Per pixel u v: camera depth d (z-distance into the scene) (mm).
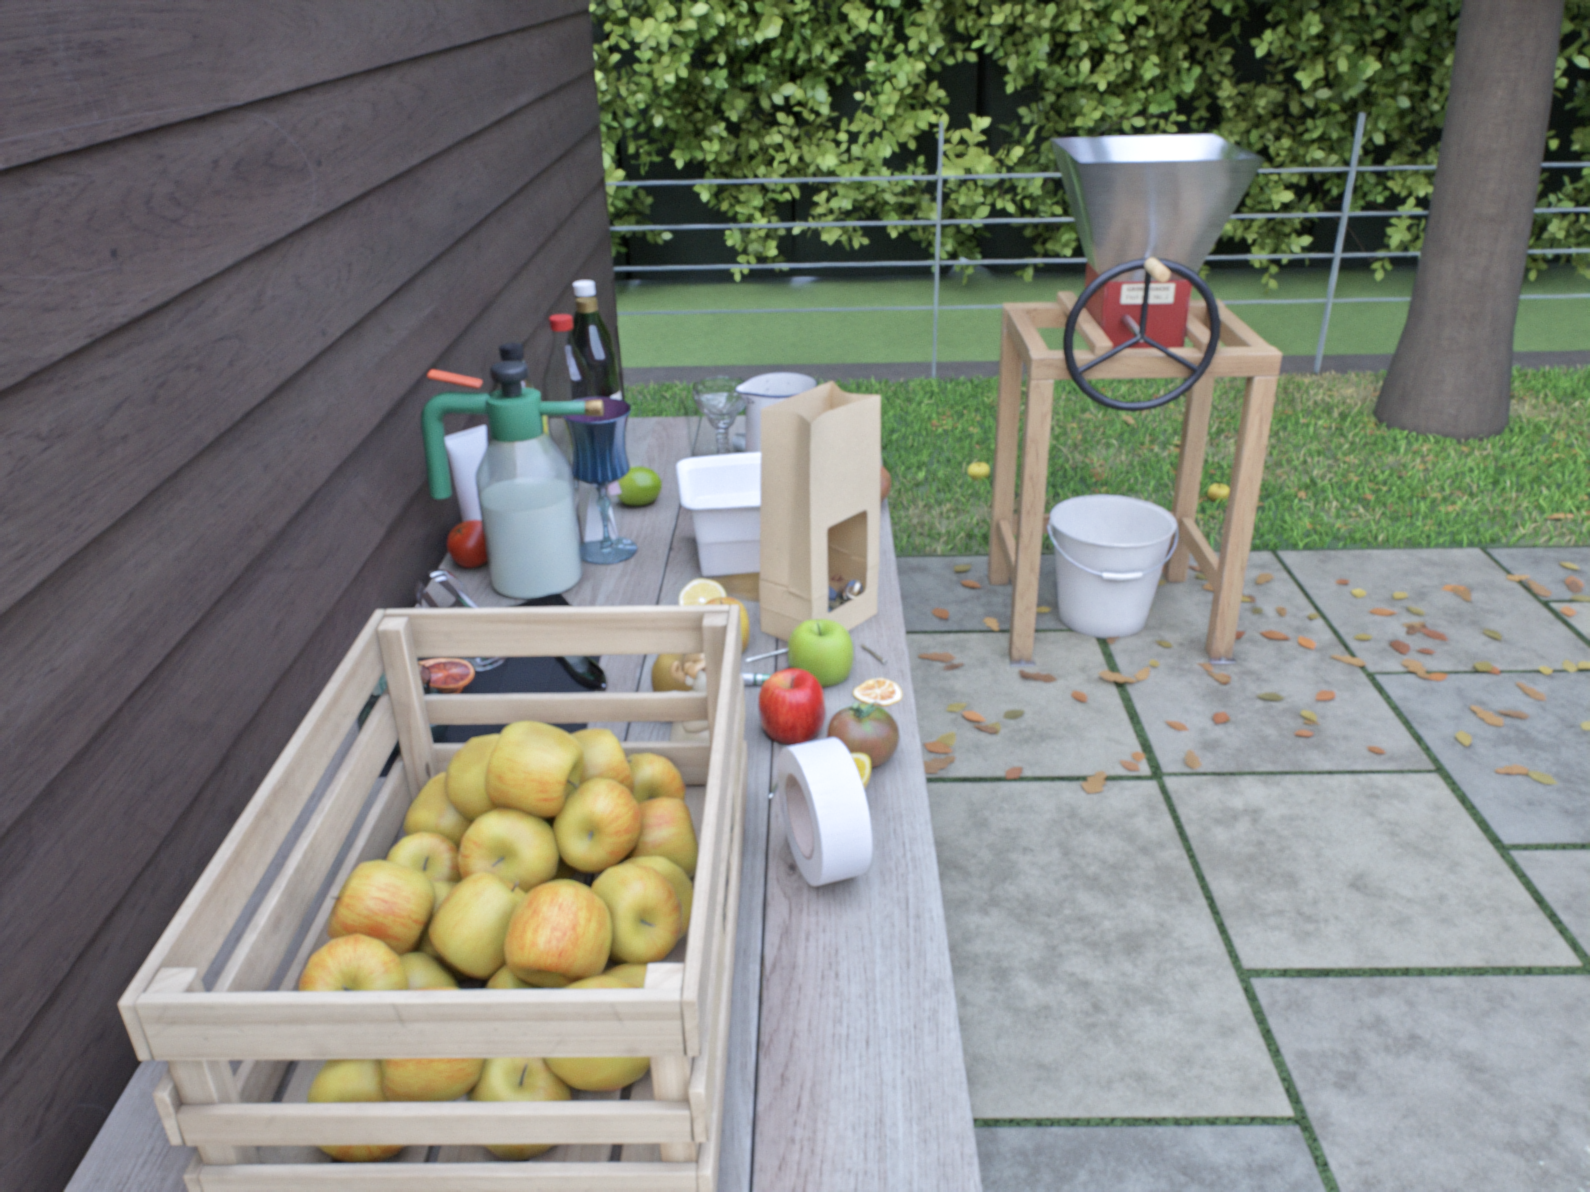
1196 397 3040
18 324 815
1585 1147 1732
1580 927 2113
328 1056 698
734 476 1670
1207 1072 1860
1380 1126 1769
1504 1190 1675
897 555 3464
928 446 4192
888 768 1202
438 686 1296
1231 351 2596
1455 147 3883
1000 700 2786
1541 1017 1941
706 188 5959
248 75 1153
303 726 924
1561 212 6248
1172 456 4054
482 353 1957
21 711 817
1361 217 6268
